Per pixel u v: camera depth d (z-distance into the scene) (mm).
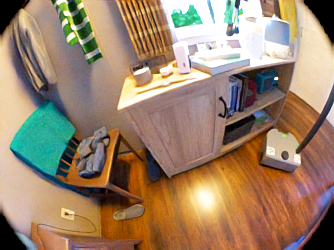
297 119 737
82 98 666
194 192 714
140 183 877
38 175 361
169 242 483
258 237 308
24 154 275
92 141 643
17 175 211
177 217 611
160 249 450
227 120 601
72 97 635
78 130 817
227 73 364
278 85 629
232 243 359
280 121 834
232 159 797
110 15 395
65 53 441
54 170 432
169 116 462
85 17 312
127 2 337
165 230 555
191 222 560
